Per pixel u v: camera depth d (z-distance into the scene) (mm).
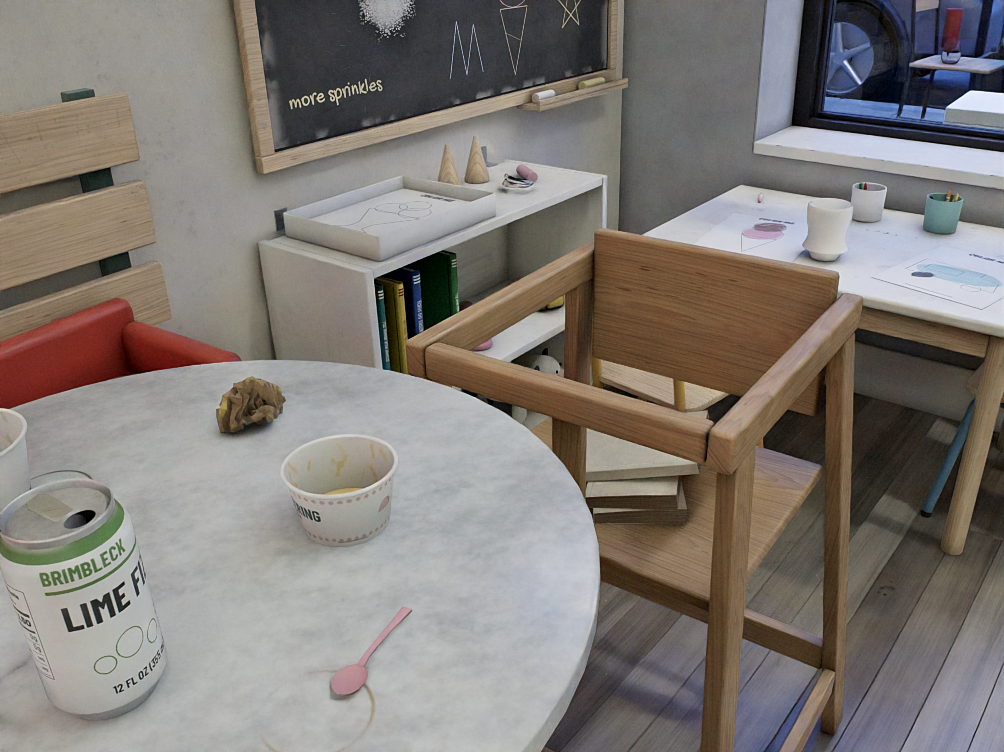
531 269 2177
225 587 580
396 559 602
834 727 1367
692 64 2302
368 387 824
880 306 1627
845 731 1384
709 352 1180
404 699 493
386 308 1637
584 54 2232
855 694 1450
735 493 827
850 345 1063
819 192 2221
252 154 1584
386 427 758
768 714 1420
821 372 1101
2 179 1199
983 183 1969
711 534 1024
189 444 742
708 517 1053
